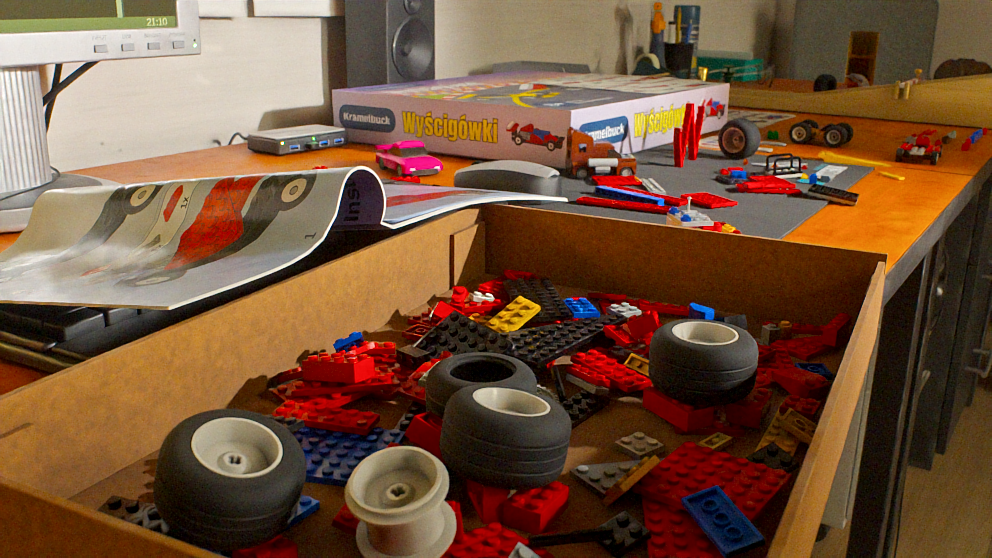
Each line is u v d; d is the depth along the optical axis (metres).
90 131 1.080
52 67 1.026
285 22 1.301
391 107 1.181
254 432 0.327
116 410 0.379
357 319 0.532
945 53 2.833
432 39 1.386
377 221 0.532
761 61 2.296
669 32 2.180
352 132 1.231
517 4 1.783
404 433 0.416
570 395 0.466
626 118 1.137
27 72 0.831
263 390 0.464
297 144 1.143
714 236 0.582
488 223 0.653
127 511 0.340
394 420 0.435
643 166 1.089
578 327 0.523
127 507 0.340
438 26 1.592
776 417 0.435
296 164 1.083
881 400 1.147
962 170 1.124
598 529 0.332
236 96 1.252
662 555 0.325
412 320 0.559
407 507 0.291
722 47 2.733
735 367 0.410
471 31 1.674
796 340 0.537
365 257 0.530
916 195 0.974
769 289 0.575
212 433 0.321
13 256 0.616
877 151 1.251
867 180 1.049
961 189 1.014
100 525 0.257
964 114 1.506
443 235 0.609
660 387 0.424
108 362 0.372
